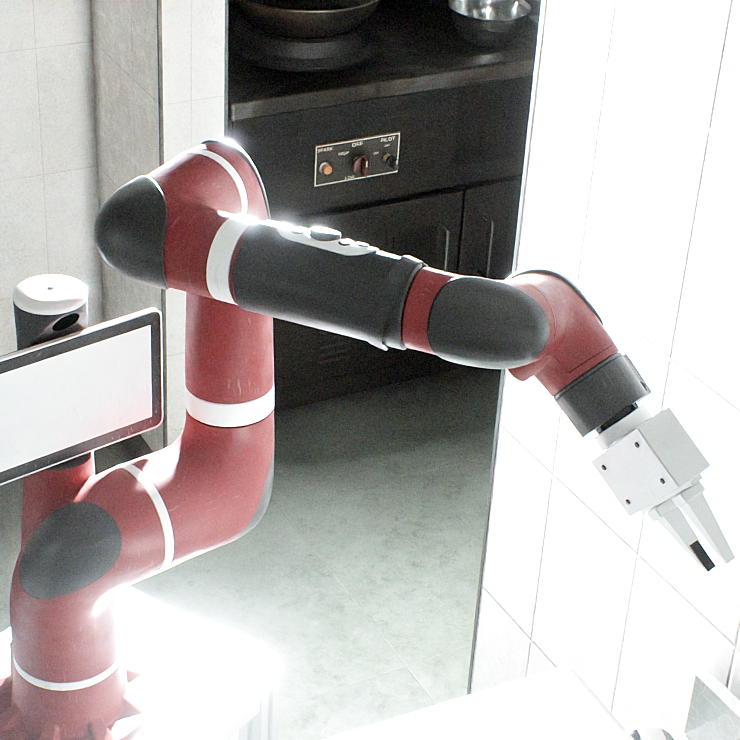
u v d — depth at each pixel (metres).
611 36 2.011
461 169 4.129
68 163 3.822
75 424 1.933
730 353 1.935
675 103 1.929
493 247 4.273
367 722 3.336
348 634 3.562
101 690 2.099
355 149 3.945
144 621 2.318
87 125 3.799
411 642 3.551
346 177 3.972
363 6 3.895
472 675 2.694
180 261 1.676
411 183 4.075
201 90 3.447
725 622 2.053
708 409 1.994
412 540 3.858
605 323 2.148
